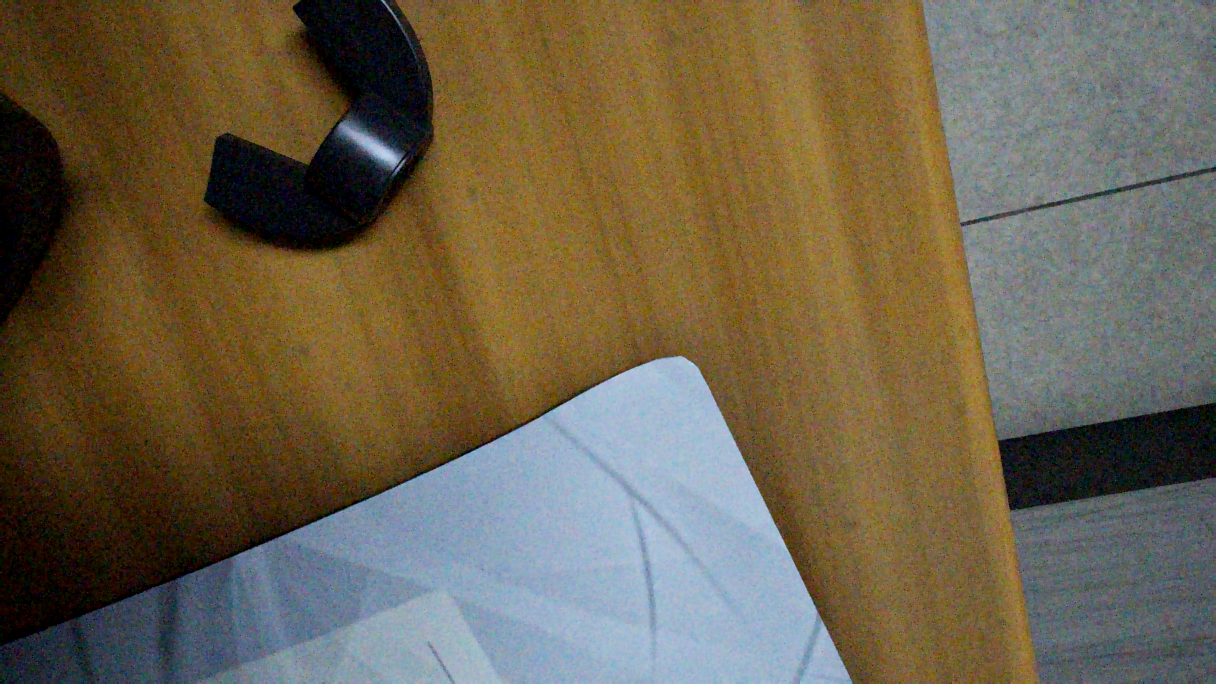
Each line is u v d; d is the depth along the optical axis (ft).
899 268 0.493
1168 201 2.838
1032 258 2.941
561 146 0.490
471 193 0.504
